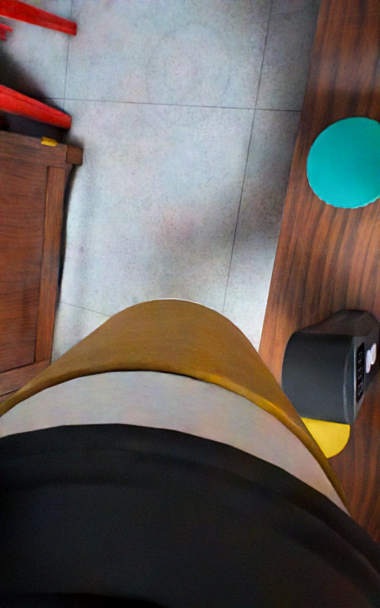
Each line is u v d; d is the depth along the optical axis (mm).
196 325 95
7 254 1255
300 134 404
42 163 1281
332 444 424
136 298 1416
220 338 91
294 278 422
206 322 101
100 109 1389
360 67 377
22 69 1505
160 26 1269
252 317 1251
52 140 1292
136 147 1349
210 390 63
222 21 1190
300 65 1118
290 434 66
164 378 64
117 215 1409
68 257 1516
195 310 111
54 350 1595
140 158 1348
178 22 1244
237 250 1247
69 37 1407
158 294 1378
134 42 1310
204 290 1307
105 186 1416
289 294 426
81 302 1516
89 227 1463
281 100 1148
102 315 1483
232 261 1257
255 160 1195
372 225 387
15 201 1240
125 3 1308
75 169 1459
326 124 394
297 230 415
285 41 1126
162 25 1266
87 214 1460
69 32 1373
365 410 409
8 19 1506
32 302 1369
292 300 425
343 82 384
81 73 1404
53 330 1495
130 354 70
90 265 1480
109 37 1345
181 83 1262
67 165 1394
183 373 66
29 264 1328
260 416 63
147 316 99
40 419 53
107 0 1333
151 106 1311
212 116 1233
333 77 387
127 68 1331
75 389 62
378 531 417
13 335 1335
